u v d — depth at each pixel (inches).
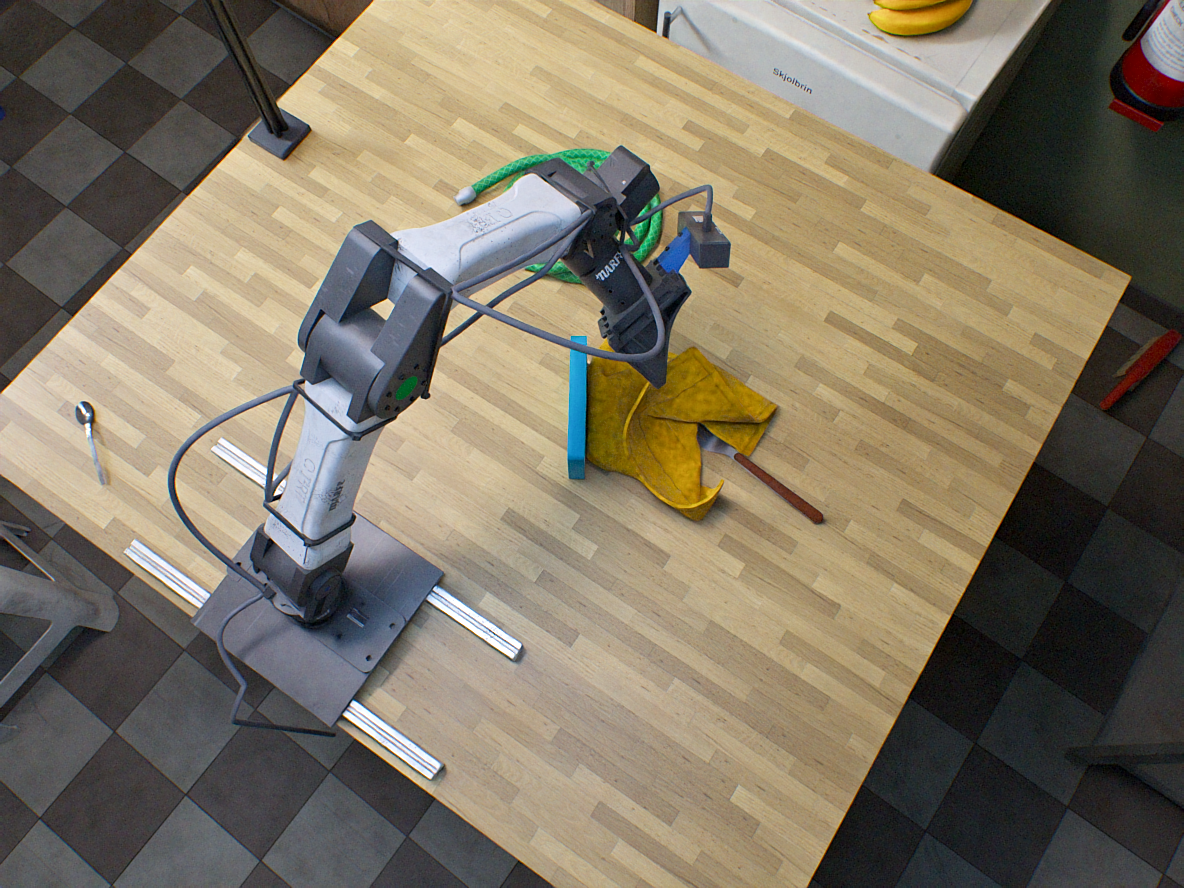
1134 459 79.66
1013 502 78.38
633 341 38.00
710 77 49.15
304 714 73.03
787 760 37.49
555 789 37.19
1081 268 45.05
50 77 94.54
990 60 53.10
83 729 72.79
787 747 37.66
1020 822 69.89
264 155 47.72
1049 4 55.28
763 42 55.24
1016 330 43.94
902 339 43.84
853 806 70.39
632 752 37.65
